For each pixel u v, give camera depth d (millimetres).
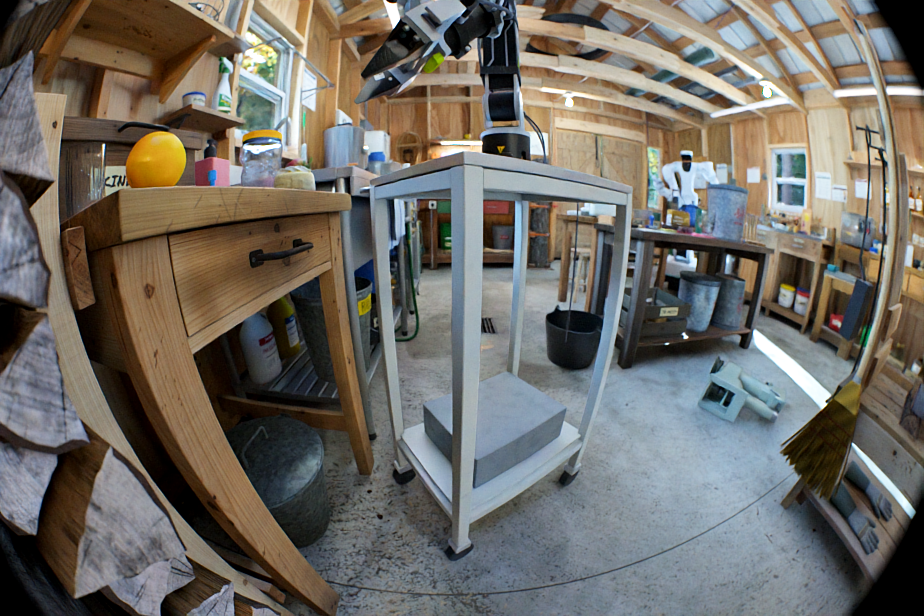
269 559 251
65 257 93
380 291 601
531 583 450
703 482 595
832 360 862
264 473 471
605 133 3694
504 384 773
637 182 3983
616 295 561
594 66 2210
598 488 703
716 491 540
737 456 630
